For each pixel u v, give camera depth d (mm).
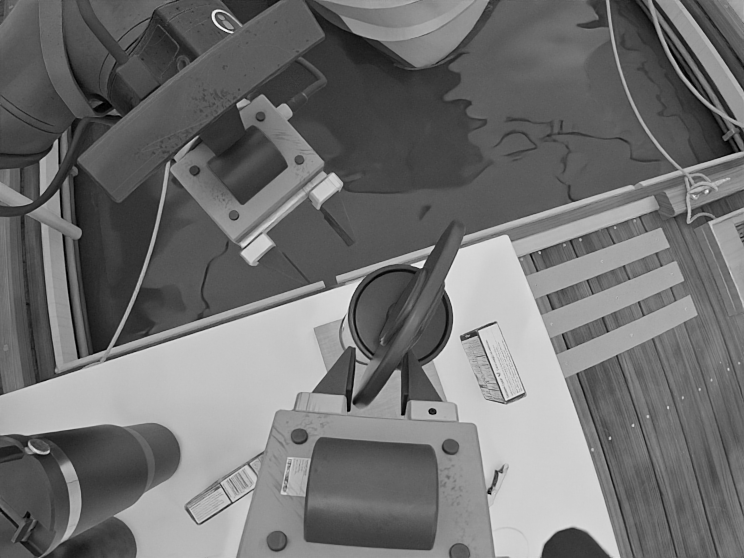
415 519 107
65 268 1278
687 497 990
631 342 1095
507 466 446
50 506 218
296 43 172
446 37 1096
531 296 509
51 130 259
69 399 464
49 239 1181
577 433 469
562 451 464
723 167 1259
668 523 979
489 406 476
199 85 160
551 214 1218
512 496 451
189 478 448
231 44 159
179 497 442
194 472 450
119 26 210
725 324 1116
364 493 109
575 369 1075
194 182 240
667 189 1225
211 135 209
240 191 235
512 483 455
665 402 1058
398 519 107
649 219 1192
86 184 1746
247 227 246
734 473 1005
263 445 460
